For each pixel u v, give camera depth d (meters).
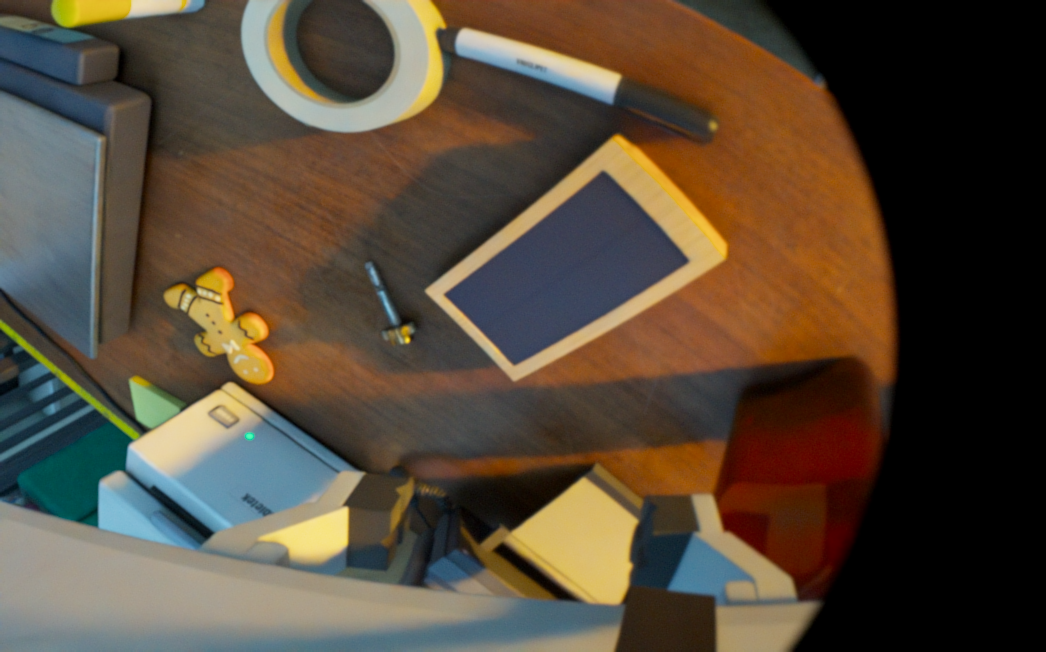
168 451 0.501
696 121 0.175
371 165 0.339
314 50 0.315
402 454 0.461
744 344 0.218
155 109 0.436
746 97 0.159
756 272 0.198
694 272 0.211
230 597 0.076
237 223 0.450
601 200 0.232
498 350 0.324
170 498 0.501
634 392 0.285
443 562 0.290
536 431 0.354
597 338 0.290
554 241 0.263
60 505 0.841
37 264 0.576
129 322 0.646
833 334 0.172
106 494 0.518
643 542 0.085
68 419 1.690
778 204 0.173
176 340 0.601
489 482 0.407
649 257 0.227
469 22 0.240
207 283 0.504
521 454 0.372
